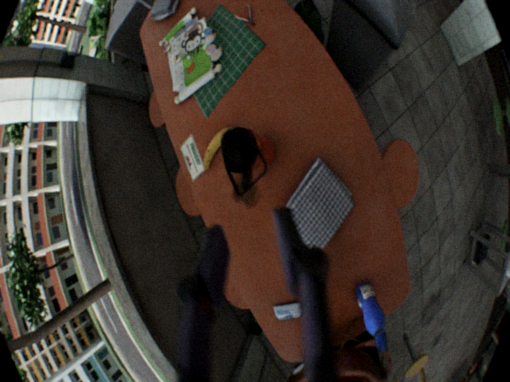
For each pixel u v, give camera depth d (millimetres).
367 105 950
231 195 552
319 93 424
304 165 465
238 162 275
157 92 622
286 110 462
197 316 61
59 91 527
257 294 568
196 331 54
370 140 388
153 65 620
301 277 65
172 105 597
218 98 526
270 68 460
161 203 1367
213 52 498
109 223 825
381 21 353
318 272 60
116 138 1102
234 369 1118
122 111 1247
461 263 576
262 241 535
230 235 572
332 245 461
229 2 466
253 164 295
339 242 453
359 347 356
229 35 485
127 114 1306
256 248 545
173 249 1277
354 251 438
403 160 569
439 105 646
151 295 904
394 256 387
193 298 65
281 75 452
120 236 875
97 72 904
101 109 990
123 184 1049
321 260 63
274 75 459
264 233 530
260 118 490
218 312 1365
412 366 529
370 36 474
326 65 403
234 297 974
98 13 1128
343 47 721
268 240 528
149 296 886
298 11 734
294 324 534
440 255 750
